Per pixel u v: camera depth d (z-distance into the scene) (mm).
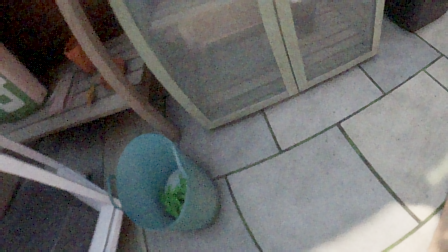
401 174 534
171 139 478
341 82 840
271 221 367
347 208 437
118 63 430
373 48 898
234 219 338
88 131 281
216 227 290
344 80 850
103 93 316
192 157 469
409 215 418
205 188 335
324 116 704
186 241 196
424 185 498
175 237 187
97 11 453
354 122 692
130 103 339
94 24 449
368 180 517
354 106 749
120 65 430
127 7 274
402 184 505
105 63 264
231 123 623
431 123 690
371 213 426
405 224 393
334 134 647
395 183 509
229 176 457
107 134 345
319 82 789
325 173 528
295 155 568
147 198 217
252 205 396
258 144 578
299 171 523
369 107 748
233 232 297
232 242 265
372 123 691
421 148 609
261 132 618
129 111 499
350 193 479
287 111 705
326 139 629
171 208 251
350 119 701
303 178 506
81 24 194
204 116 517
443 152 592
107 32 516
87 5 401
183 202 300
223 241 257
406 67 922
